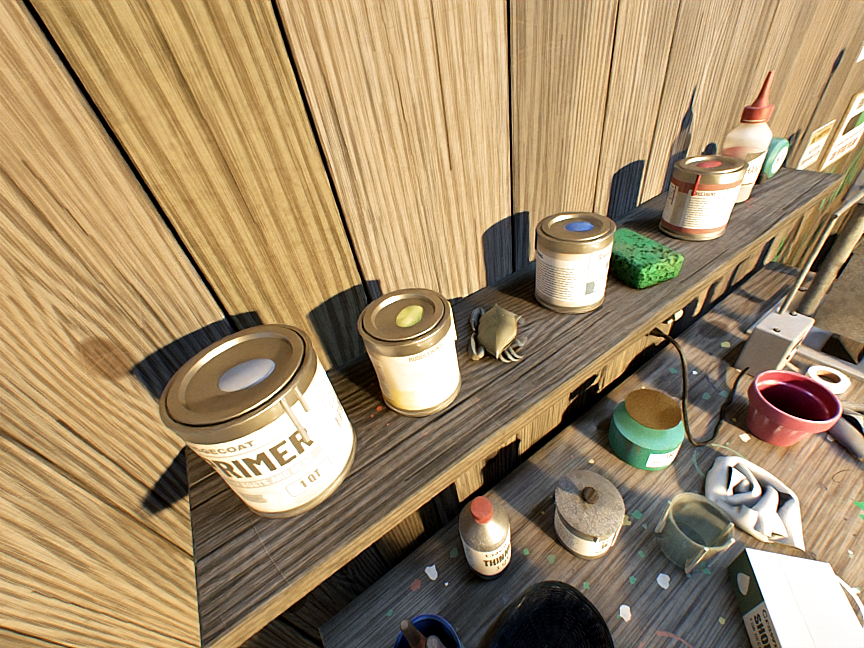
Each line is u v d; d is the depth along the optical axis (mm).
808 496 712
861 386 881
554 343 416
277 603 259
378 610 669
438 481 311
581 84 465
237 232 318
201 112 269
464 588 677
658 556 671
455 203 436
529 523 748
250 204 314
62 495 332
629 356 1004
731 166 501
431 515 762
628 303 453
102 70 232
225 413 233
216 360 285
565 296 438
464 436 337
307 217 346
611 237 404
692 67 580
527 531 737
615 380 1027
